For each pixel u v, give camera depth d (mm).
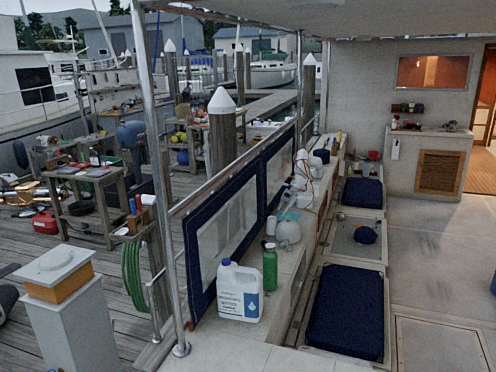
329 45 4670
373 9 1646
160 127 8267
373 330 1846
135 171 4416
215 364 1338
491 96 6954
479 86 4319
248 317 1536
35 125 6761
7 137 6253
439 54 4355
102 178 3382
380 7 1577
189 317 1561
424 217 4175
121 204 3792
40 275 1456
